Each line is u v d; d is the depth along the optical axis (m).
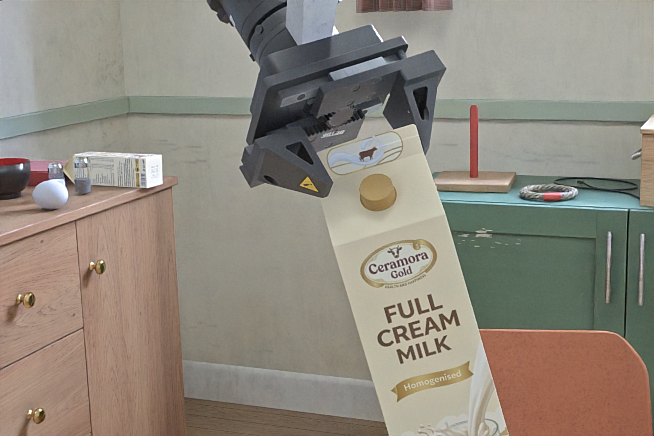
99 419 2.509
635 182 2.835
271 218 3.335
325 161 0.696
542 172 2.998
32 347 2.261
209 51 3.297
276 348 3.421
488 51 2.985
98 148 3.312
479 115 3.012
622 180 2.841
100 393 2.508
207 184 3.393
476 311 2.692
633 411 1.639
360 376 3.332
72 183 2.697
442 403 0.676
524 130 2.992
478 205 2.627
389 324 0.671
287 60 0.681
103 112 3.295
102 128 3.326
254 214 3.354
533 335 1.667
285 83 0.670
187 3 3.292
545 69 2.938
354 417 3.351
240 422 3.343
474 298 2.687
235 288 3.432
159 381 2.757
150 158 2.605
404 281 0.668
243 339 3.459
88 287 2.440
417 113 0.698
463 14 2.990
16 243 2.194
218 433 3.263
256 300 3.413
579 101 2.906
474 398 0.676
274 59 0.680
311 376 3.384
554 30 2.908
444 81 3.048
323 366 3.373
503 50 2.969
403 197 0.677
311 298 3.340
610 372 1.647
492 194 2.725
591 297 2.578
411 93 0.697
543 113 2.946
